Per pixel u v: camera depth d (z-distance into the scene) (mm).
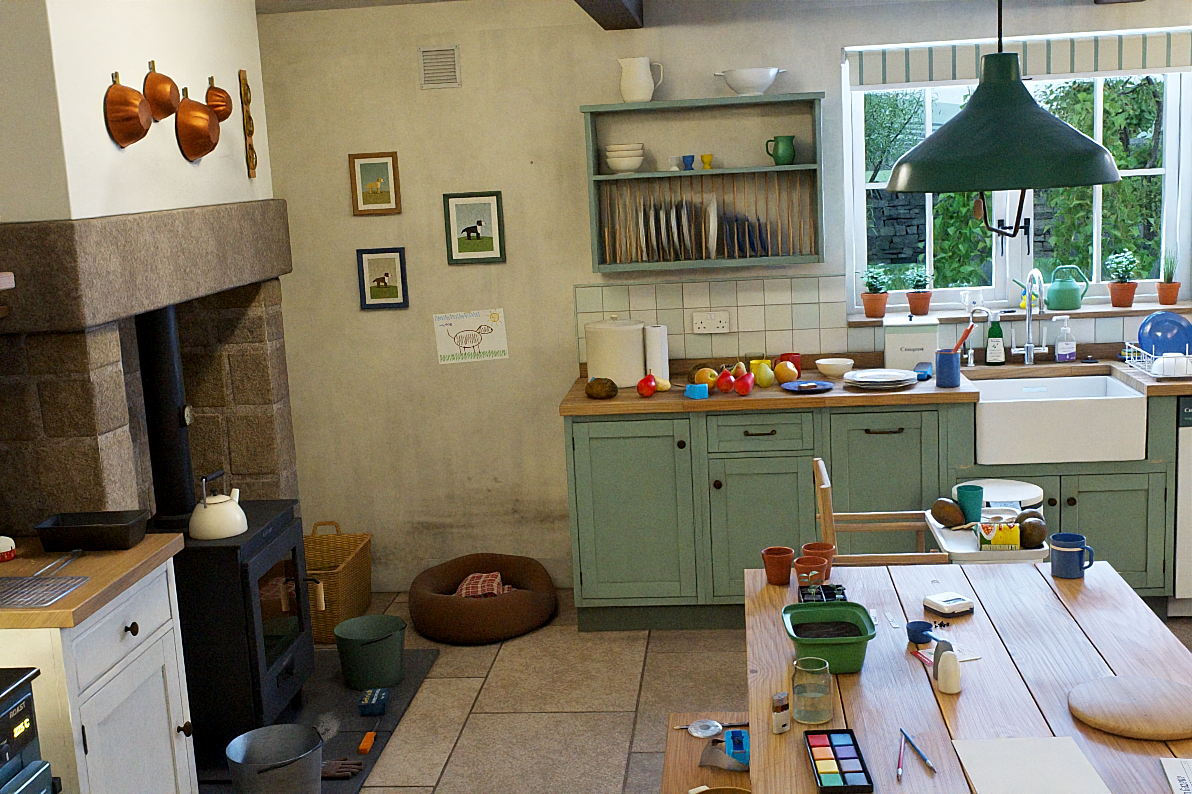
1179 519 4837
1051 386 5213
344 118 5484
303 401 5713
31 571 3175
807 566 3163
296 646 4379
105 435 3482
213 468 4801
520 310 5551
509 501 5699
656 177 5388
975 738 2385
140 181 3728
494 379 5612
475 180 5476
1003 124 2121
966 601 3014
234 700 4057
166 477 4165
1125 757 2283
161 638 3380
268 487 4790
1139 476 4824
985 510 3867
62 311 3317
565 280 5512
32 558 3287
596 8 4516
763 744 2407
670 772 2978
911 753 2341
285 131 5518
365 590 5552
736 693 4523
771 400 4877
